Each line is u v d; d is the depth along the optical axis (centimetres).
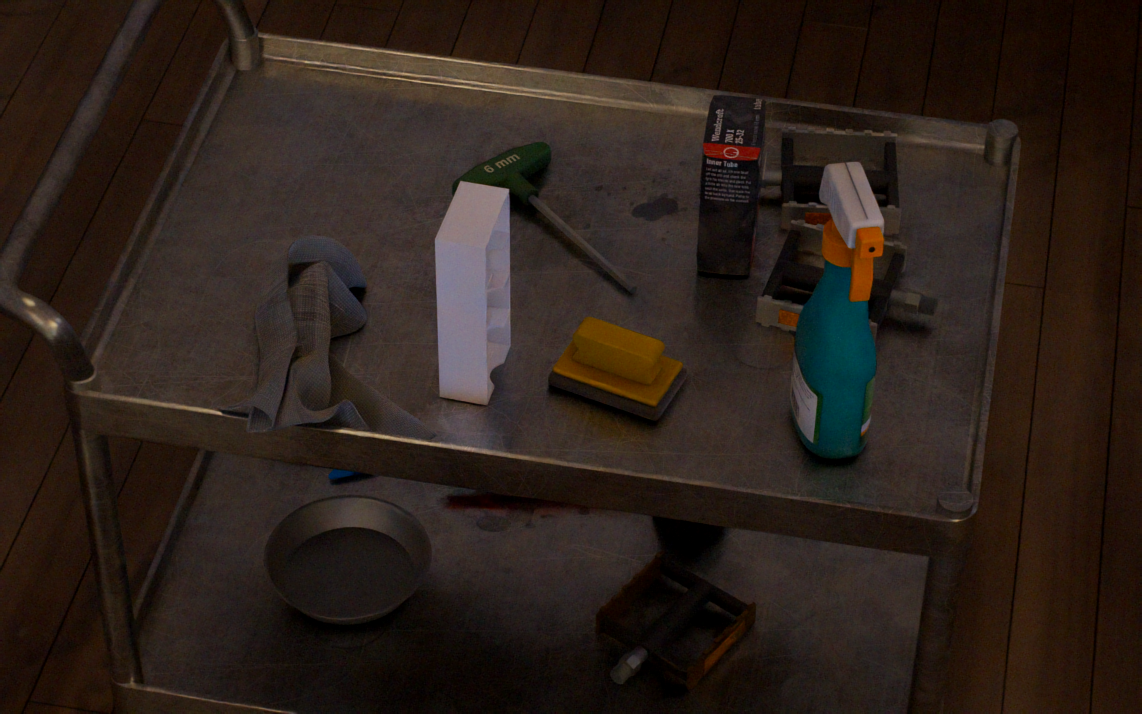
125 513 299.5
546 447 195.8
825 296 188.3
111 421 197.3
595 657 223.4
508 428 197.1
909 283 209.3
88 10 367.7
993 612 290.6
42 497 301.1
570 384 199.2
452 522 234.3
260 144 220.7
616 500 192.8
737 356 203.0
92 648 285.2
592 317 199.4
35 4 368.5
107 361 201.7
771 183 215.9
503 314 200.3
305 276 202.8
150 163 344.0
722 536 233.5
